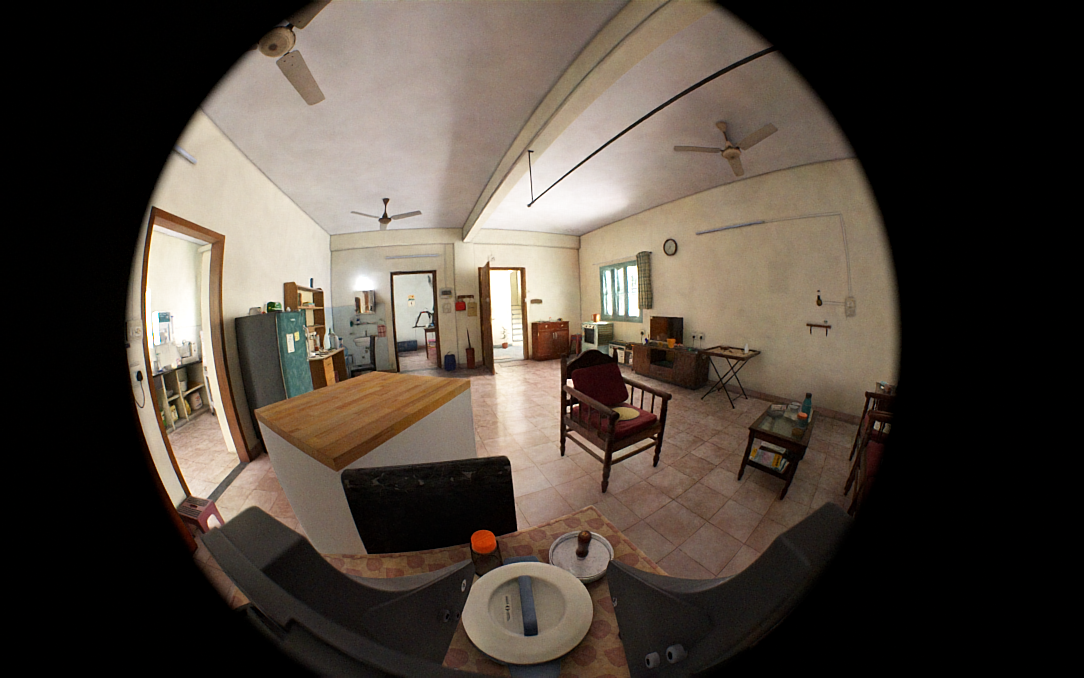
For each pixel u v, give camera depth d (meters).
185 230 0.735
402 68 1.082
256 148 1.220
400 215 3.372
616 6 0.566
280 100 0.867
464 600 0.082
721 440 1.842
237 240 1.474
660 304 4.222
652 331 4.268
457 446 1.063
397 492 0.469
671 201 3.590
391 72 1.091
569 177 3.160
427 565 0.389
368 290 4.786
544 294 6.285
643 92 1.346
